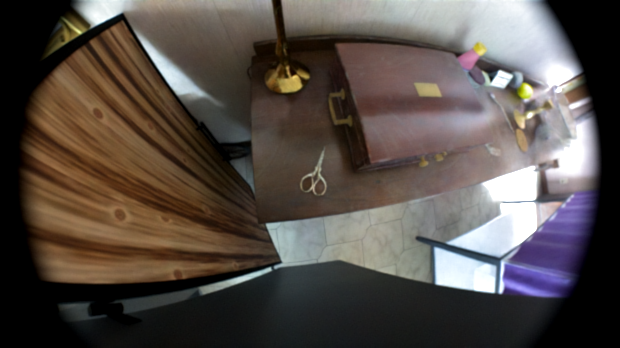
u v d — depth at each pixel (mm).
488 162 386
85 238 80
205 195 411
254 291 276
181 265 204
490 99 431
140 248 146
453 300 93
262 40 400
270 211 356
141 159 210
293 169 372
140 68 253
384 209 1165
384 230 1139
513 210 939
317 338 94
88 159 108
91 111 120
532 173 1245
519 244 454
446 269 871
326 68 421
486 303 66
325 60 426
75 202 81
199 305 170
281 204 359
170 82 456
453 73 318
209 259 287
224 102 662
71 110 88
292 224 1140
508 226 915
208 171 504
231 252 398
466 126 292
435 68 317
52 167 62
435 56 325
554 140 424
